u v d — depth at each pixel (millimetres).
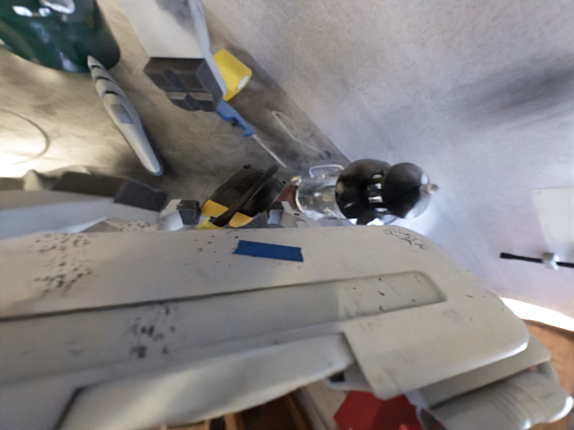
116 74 308
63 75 280
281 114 447
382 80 330
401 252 82
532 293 731
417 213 220
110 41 275
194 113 363
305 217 111
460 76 275
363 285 65
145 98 327
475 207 485
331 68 355
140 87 323
